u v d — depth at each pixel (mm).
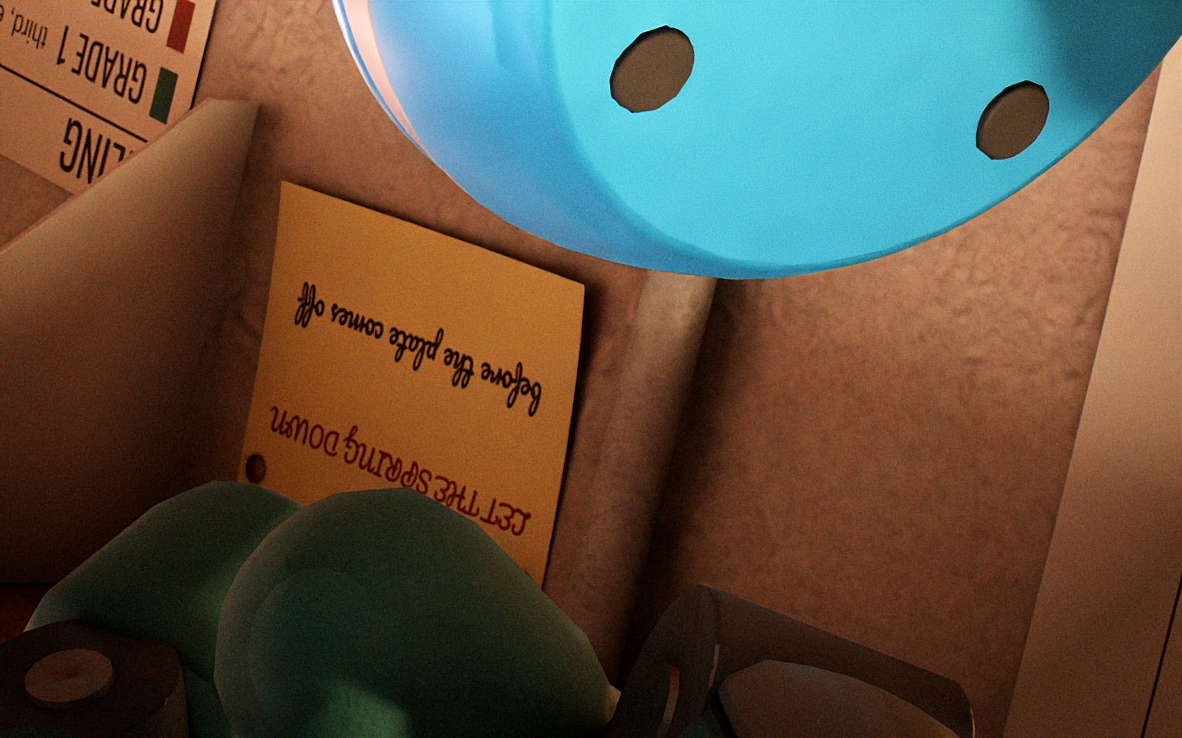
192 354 1184
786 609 989
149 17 1226
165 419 1183
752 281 1011
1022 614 929
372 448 1120
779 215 454
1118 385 911
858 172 458
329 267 1142
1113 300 914
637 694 216
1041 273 936
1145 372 906
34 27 1276
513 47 419
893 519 964
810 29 440
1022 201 943
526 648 223
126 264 1155
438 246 1103
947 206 472
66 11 1262
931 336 961
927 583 953
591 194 436
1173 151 904
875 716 200
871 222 465
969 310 952
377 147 1134
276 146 1171
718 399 1016
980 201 475
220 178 1173
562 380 1058
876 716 200
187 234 1170
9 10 1288
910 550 959
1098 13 468
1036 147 475
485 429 1083
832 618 977
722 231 450
